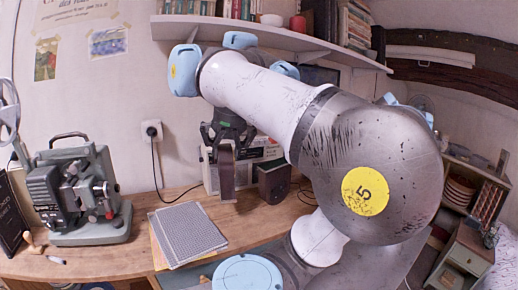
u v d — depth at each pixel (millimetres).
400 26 853
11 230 199
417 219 62
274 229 517
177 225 487
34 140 371
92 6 351
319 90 105
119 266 328
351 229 87
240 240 471
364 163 74
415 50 787
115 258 345
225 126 397
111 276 298
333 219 97
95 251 343
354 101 94
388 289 322
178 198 626
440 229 1076
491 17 243
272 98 126
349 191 81
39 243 274
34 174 247
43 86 347
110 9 392
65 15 305
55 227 281
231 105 163
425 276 837
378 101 382
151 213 532
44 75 337
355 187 78
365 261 424
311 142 99
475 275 425
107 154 422
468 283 488
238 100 150
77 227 348
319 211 228
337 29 622
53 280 212
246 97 142
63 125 432
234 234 492
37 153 264
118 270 316
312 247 228
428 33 706
